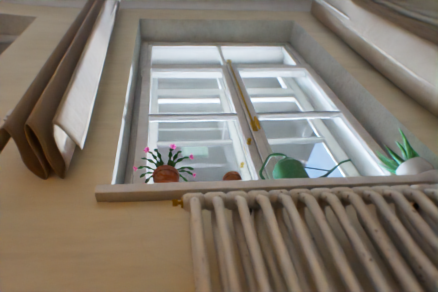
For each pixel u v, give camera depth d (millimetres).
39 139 860
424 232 682
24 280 727
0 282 722
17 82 1455
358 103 1597
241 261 711
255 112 1597
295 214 699
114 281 733
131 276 744
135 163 1239
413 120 1325
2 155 1060
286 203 729
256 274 592
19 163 1033
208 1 2531
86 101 1050
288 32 2406
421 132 1258
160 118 1515
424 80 1292
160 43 2335
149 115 1522
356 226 884
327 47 1943
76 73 1058
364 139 1420
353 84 1634
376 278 591
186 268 764
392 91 1522
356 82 1608
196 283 659
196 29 2333
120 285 726
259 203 747
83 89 1061
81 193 941
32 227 841
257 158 1291
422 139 1221
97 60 1289
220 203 716
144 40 2360
